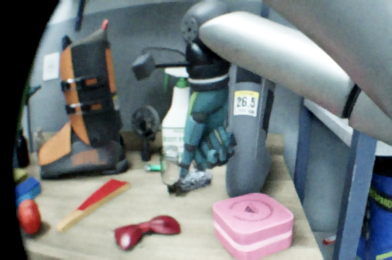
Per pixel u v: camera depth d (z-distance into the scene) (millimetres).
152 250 362
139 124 629
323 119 600
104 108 468
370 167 440
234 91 493
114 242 349
